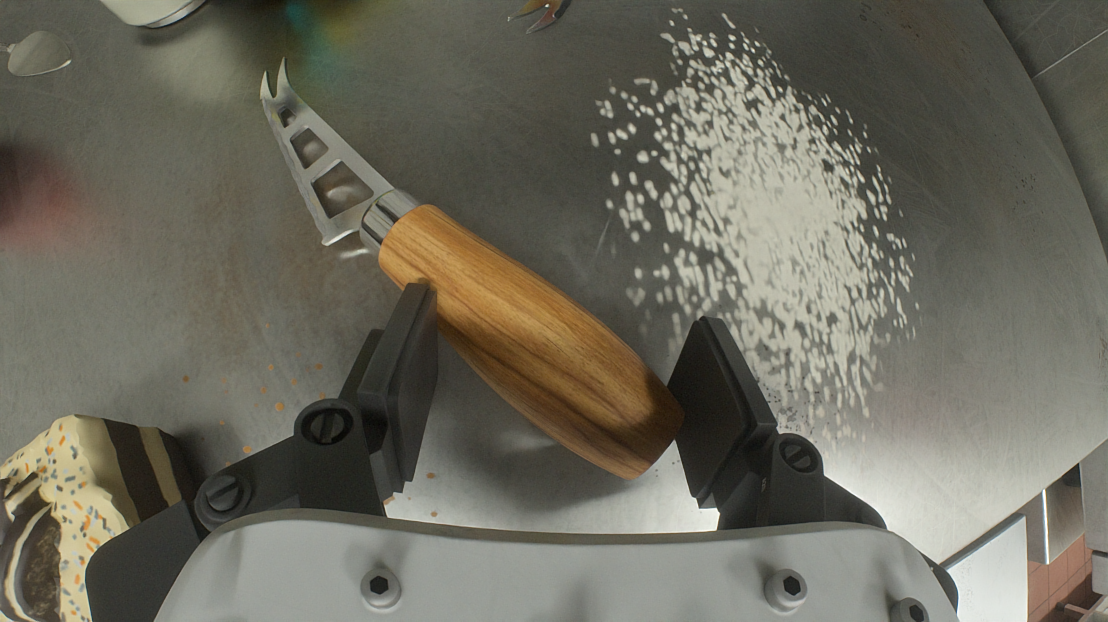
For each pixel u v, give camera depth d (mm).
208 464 110
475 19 153
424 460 120
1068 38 189
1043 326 164
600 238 139
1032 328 162
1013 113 200
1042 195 187
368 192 134
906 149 169
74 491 66
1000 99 200
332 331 124
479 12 154
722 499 85
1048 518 251
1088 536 210
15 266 110
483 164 140
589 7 160
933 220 163
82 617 62
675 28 163
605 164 145
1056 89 211
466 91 145
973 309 156
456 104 143
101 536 67
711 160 150
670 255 141
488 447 123
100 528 68
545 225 138
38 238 114
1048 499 254
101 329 112
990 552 205
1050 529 249
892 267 153
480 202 137
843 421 137
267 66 140
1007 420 148
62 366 107
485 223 136
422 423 98
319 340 123
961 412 145
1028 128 200
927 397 144
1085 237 189
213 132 132
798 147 157
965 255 162
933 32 202
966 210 169
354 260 129
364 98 141
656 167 147
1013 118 198
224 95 135
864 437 136
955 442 142
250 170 131
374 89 142
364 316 126
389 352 78
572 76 151
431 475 119
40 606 56
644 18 163
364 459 60
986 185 176
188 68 136
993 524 137
